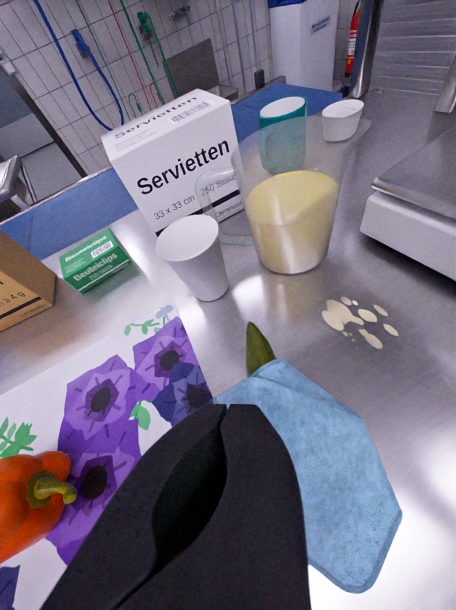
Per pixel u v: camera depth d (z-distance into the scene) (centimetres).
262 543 6.3
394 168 25.3
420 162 24.8
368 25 45.2
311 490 15.7
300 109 36.9
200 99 33.3
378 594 15.2
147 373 28.3
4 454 27.2
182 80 213.7
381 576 15.6
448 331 22.6
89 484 23.1
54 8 162.5
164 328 31.4
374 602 15.1
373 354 23.1
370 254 29.7
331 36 204.1
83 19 170.6
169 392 26.2
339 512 16.3
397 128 43.3
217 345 28.1
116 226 50.0
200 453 10.5
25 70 174.0
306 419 17.2
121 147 30.5
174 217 37.5
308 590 5.4
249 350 23.9
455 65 38.0
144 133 31.3
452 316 23.2
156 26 187.9
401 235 26.1
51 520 20.0
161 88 213.2
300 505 7.1
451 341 22.0
